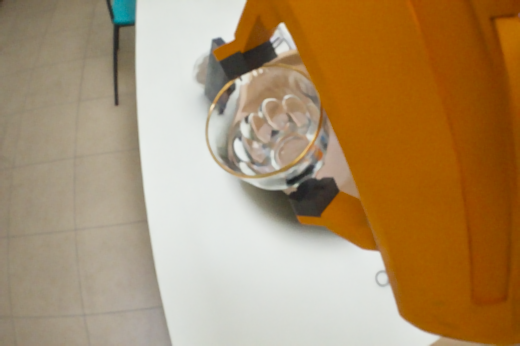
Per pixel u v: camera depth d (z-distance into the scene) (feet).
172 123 1.783
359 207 0.474
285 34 2.413
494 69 0.187
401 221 0.334
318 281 1.496
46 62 4.954
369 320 1.434
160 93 1.876
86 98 4.723
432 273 0.343
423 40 0.218
